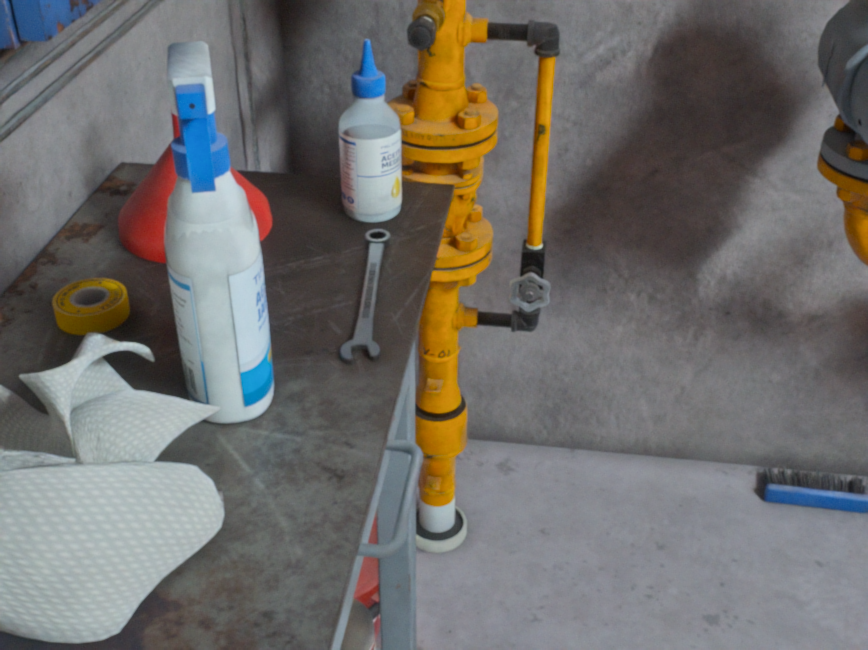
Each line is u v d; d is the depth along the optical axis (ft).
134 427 2.054
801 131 5.233
